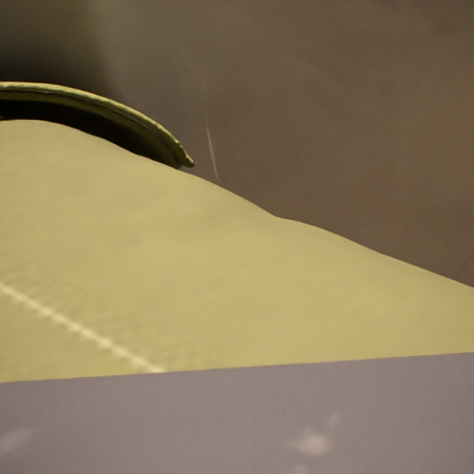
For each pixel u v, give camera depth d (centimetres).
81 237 15.0
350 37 26.5
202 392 5.4
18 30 24.6
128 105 26.1
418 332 11.3
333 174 28.3
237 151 27.4
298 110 27.2
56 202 16.3
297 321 11.7
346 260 13.2
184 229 14.5
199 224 14.7
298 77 26.7
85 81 25.5
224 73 26.2
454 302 12.1
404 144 28.4
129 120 22.0
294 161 27.9
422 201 29.4
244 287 12.6
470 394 5.0
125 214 15.4
